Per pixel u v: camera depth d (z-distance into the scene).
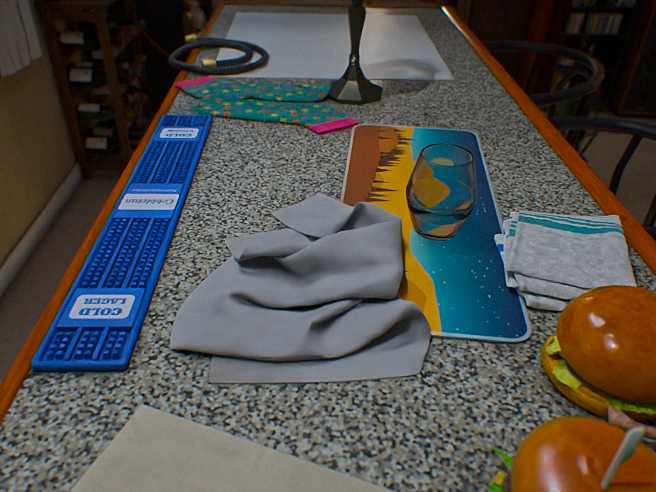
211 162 0.878
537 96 1.371
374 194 0.801
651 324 0.479
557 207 0.789
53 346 0.539
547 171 0.877
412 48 1.394
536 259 0.635
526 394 0.516
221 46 1.358
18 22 2.202
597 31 3.635
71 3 2.510
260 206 0.774
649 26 3.527
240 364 0.536
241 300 0.596
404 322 0.570
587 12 3.782
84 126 2.868
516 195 0.814
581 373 0.491
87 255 0.668
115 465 0.448
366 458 0.459
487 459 0.460
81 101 3.022
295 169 0.865
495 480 0.432
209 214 0.754
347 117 1.020
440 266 0.666
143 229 0.707
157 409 0.492
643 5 3.581
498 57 4.125
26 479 0.438
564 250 0.651
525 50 1.718
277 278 0.644
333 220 0.692
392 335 0.568
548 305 0.606
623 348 0.471
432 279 0.645
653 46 3.590
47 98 2.632
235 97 1.080
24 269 2.367
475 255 0.685
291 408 0.497
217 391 0.511
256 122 1.008
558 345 0.544
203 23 3.333
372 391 0.515
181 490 0.432
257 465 0.450
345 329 0.566
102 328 0.563
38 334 0.560
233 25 1.532
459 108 1.082
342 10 1.705
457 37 1.488
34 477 0.440
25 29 2.269
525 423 0.490
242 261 0.668
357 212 0.711
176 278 0.642
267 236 0.708
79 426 0.478
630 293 0.506
